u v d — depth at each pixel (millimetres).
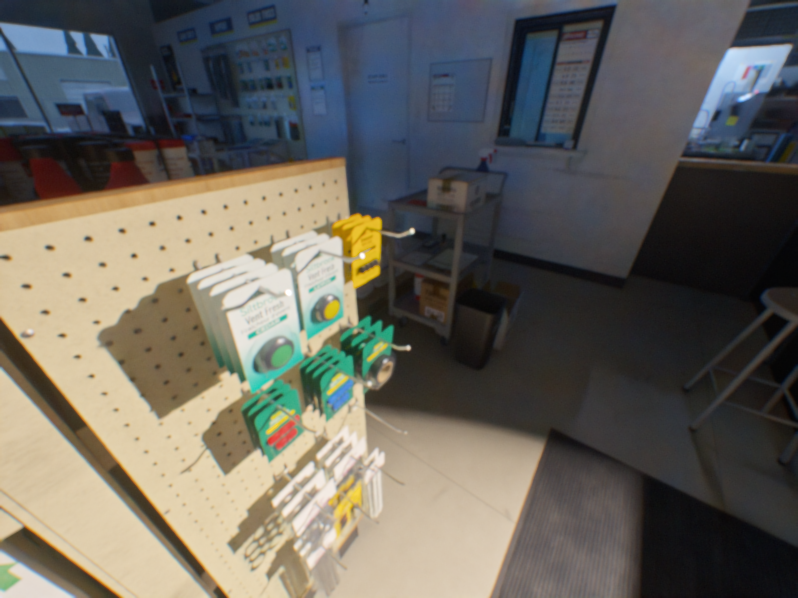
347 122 3554
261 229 406
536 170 2621
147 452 379
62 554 456
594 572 1025
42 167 580
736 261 2401
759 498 1221
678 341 2034
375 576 1026
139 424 360
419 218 3519
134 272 310
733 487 1257
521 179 2719
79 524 367
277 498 546
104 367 315
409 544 1101
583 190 2484
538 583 1002
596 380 1751
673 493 1231
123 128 5073
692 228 2470
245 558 595
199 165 2677
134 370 338
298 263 373
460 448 1408
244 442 502
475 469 1327
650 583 1000
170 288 341
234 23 3917
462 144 2890
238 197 369
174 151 697
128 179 533
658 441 1431
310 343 546
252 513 570
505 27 2338
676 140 2060
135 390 345
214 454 459
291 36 3497
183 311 360
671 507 1189
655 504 1198
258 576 648
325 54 3339
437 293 1831
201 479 455
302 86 3705
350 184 3897
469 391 1690
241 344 320
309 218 463
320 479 590
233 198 365
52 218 252
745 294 2442
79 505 361
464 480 1288
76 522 364
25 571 377
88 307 290
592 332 2122
